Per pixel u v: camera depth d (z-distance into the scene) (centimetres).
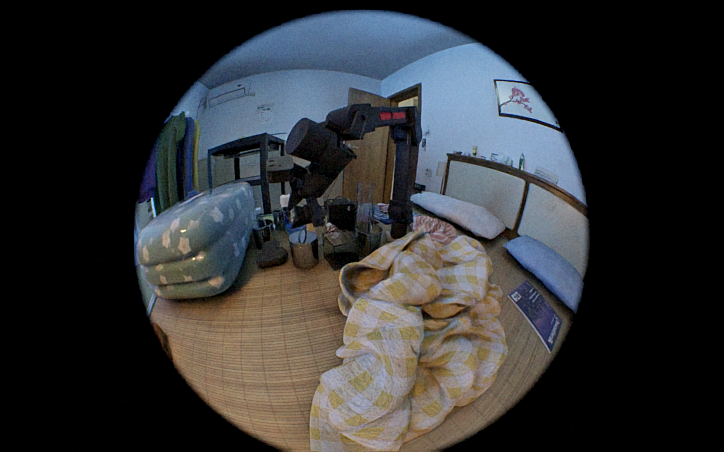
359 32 53.7
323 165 23.3
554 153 27.8
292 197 32.8
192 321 15.6
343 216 59.0
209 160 77.5
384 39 65.7
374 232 44.5
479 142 92.9
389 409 7.7
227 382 9.3
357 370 14.1
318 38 59.1
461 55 47.5
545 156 37.7
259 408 8.0
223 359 12.9
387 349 12.6
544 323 15.1
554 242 37.0
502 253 53.0
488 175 79.4
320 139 18.4
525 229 58.9
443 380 10.8
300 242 36.9
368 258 38.3
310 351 20.5
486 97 62.2
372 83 187.0
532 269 34.0
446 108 109.3
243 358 15.2
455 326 16.1
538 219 48.4
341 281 27.6
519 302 26.0
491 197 81.4
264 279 34.3
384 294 20.5
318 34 50.5
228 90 86.2
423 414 7.9
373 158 227.1
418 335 14.4
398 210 49.7
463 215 68.9
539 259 31.5
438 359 13.4
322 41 67.2
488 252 53.5
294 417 8.8
